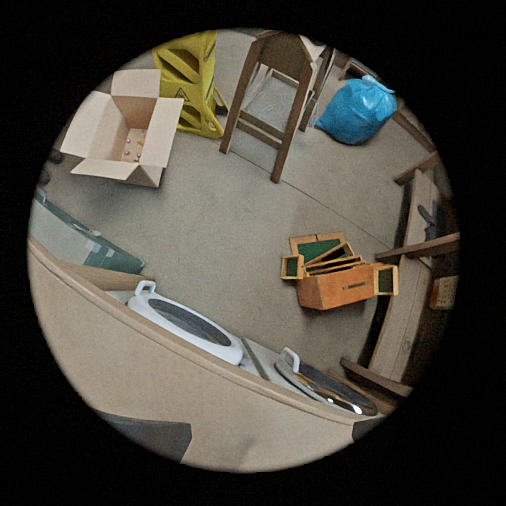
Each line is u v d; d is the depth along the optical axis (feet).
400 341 3.313
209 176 4.208
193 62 2.834
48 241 1.851
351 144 5.036
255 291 3.892
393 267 2.937
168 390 0.796
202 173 4.195
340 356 3.910
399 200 5.006
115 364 0.780
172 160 4.145
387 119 4.096
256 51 2.081
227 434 0.794
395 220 4.837
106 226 3.661
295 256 3.739
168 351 0.830
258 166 4.457
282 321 3.864
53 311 0.769
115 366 0.778
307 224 4.363
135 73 2.748
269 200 4.326
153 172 3.573
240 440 0.796
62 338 0.754
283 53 2.062
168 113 2.993
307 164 4.684
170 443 0.240
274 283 3.985
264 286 3.940
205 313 3.663
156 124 2.971
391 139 5.485
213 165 4.274
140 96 2.977
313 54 1.852
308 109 4.220
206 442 0.771
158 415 0.766
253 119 3.357
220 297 3.763
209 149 4.337
